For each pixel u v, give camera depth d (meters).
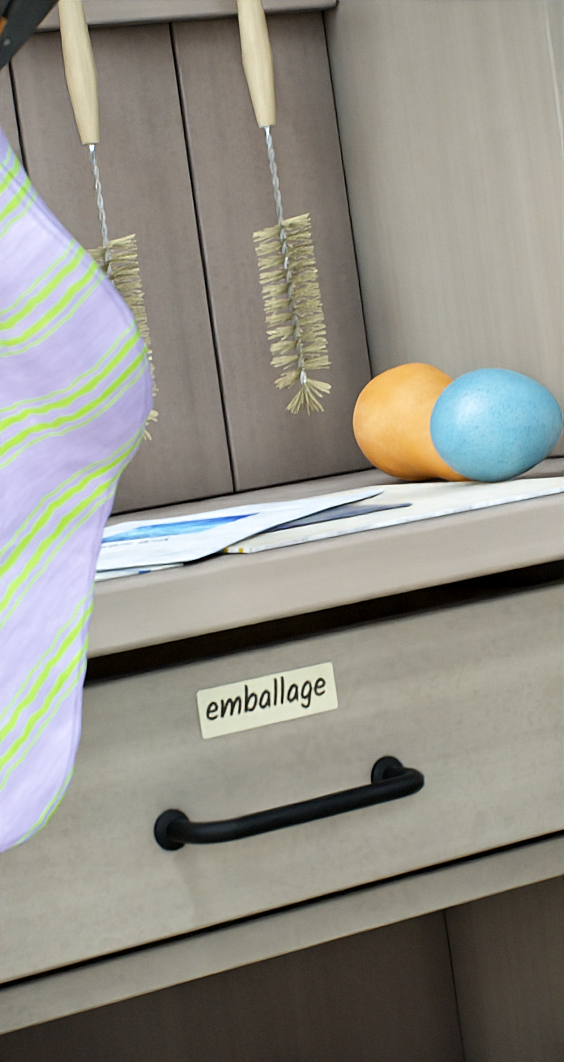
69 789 1.269
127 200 1.720
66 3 1.617
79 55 1.617
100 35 1.711
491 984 1.811
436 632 1.377
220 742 1.311
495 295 1.694
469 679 1.387
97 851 1.276
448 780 1.379
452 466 1.493
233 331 1.759
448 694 1.380
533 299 1.664
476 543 1.355
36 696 1.146
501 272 1.686
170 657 1.687
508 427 1.474
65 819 1.268
